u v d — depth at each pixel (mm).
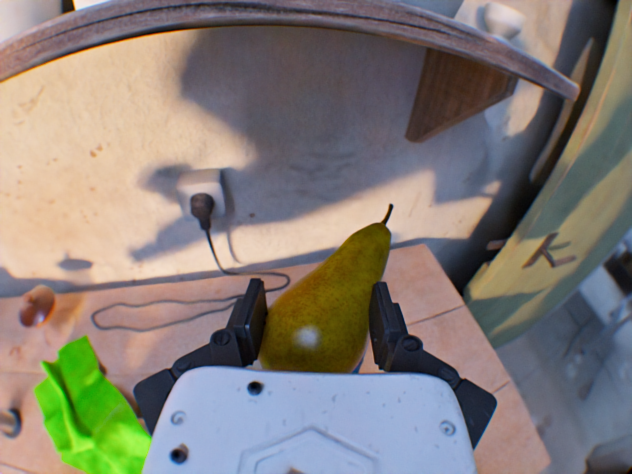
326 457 54
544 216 358
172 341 396
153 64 250
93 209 351
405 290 521
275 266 575
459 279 955
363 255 168
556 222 385
